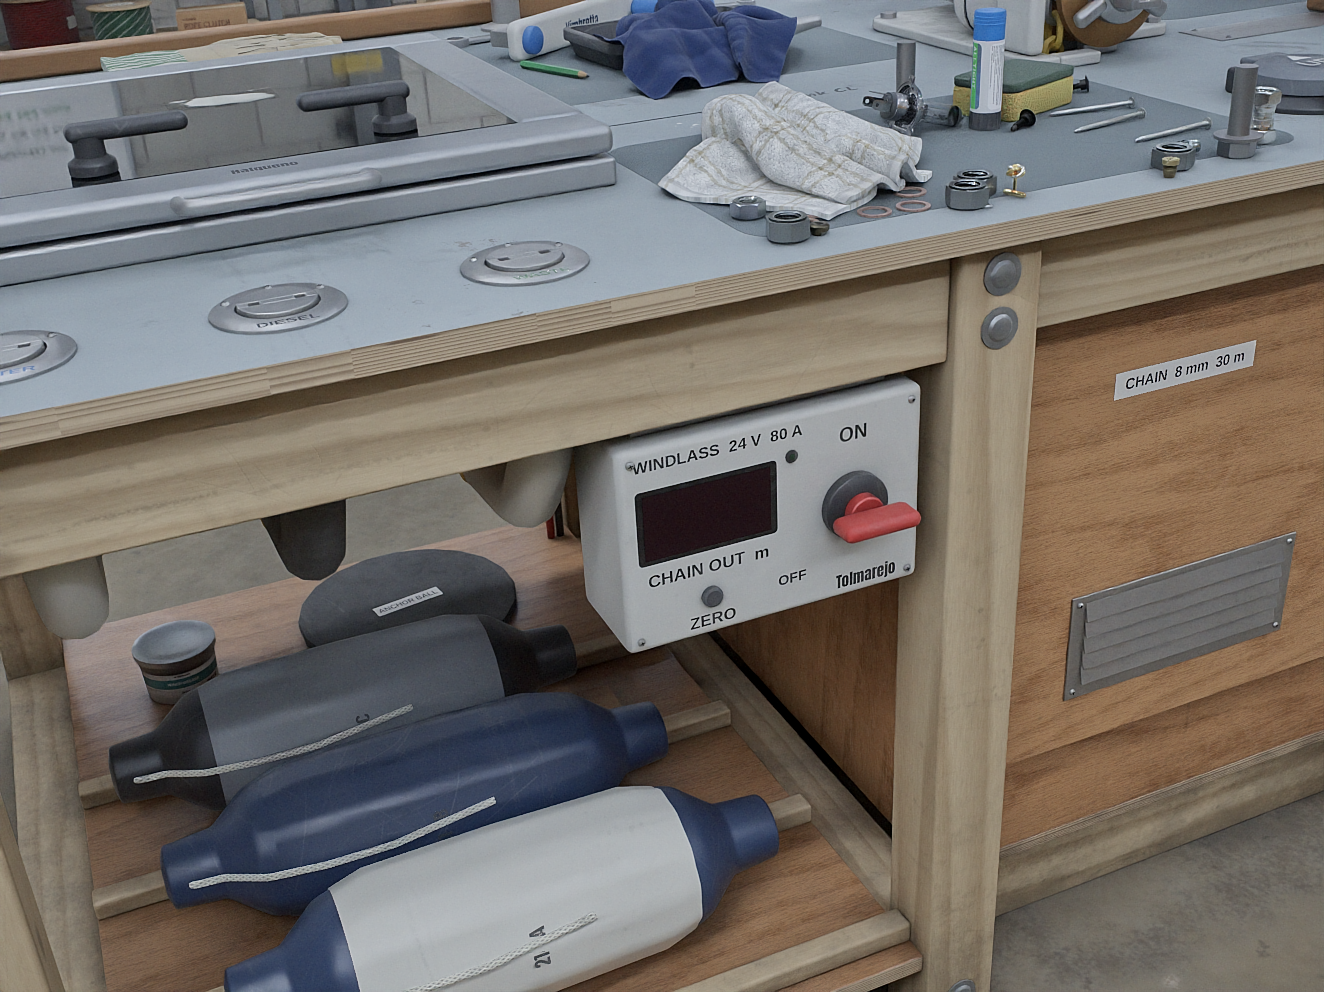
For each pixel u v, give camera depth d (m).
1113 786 1.468
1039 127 1.202
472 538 2.053
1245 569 1.375
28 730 1.724
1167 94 1.285
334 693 1.494
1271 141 1.119
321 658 1.524
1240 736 1.521
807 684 1.613
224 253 1.006
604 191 1.097
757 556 1.049
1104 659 1.345
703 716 1.613
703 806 1.323
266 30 1.704
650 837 1.265
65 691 1.793
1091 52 1.408
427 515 2.378
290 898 1.328
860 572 1.095
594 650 1.744
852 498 1.046
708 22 1.463
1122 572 1.316
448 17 1.782
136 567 2.272
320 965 1.179
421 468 0.912
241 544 2.322
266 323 0.862
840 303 0.989
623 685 1.712
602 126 1.090
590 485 1.030
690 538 1.017
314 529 0.951
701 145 1.081
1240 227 1.136
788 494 1.037
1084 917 1.505
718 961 1.317
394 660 1.526
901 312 1.013
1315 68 1.203
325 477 0.888
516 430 0.928
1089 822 1.476
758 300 0.962
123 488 0.840
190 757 1.458
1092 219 1.009
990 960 1.338
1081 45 1.449
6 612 1.788
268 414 0.857
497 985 1.211
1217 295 1.224
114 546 0.852
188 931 1.386
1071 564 1.285
